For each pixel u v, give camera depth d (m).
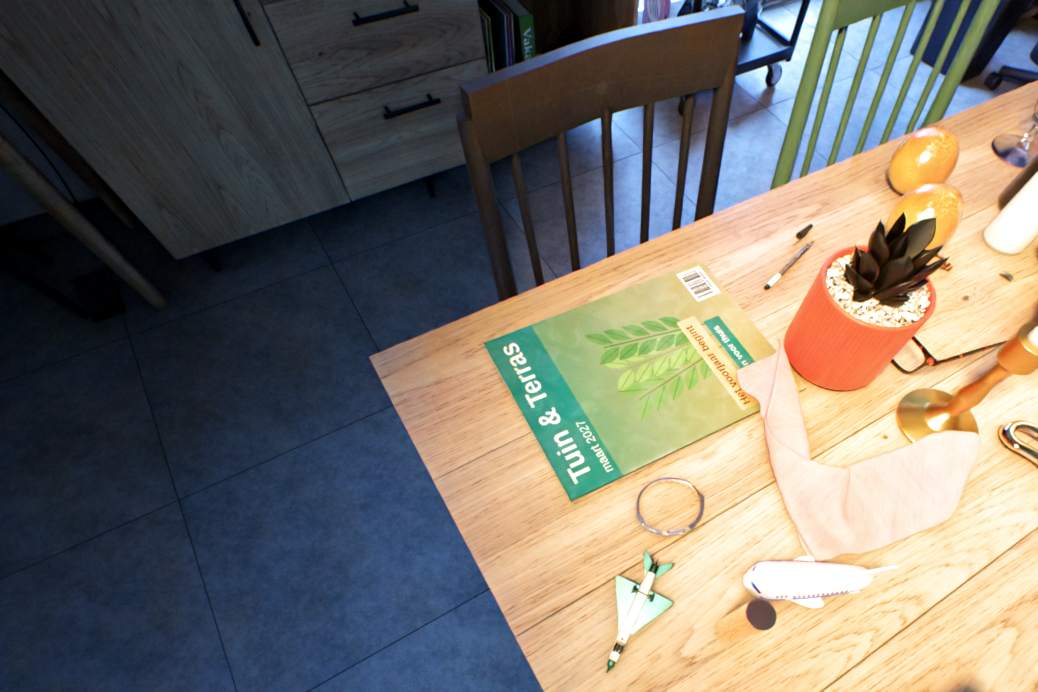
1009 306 0.586
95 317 1.433
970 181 0.679
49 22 0.966
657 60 0.595
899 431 0.509
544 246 1.639
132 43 1.043
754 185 1.807
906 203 0.569
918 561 0.452
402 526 1.227
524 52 1.490
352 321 1.481
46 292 1.354
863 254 0.417
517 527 0.451
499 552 0.441
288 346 1.435
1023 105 0.759
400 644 1.114
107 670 1.069
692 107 0.670
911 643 0.422
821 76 2.115
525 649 0.408
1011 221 0.593
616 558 0.442
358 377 1.401
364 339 1.456
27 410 1.318
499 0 1.416
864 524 0.460
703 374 0.523
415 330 1.477
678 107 1.922
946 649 0.421
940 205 0.550
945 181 0.677
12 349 1.395
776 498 0.473
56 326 1.433
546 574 0.434
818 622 0.426
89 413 1.321
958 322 0.573
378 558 1.192
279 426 1.327
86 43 1.011
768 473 0.483
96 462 1.265
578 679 0.400
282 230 1.623
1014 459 0.500
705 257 0.600
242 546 1.191
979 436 0.484
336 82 1.275
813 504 0.463
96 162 1.159
